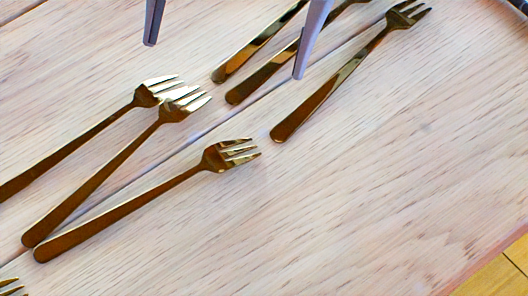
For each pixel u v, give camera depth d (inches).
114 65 20.37
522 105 18.73
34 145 19.25
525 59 19.42
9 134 19.49
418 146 18.36
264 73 19.70
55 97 19.98
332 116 19.00
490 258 17.55
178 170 18.55
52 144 19.23
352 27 20.39
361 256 17.03
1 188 18.58
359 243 17.20
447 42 19.89
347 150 18.46
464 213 17.37
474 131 18.45
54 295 17.13
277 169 18.34
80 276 17.32
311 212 17.69
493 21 20.12
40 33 21.15
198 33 20.71
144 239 17.67
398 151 18.34
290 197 17.93
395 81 19.39
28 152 19.16
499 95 18.93
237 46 20.37
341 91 19.36
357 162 18.27
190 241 17.55
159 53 20.46
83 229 17.80
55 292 17.17
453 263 16.78
